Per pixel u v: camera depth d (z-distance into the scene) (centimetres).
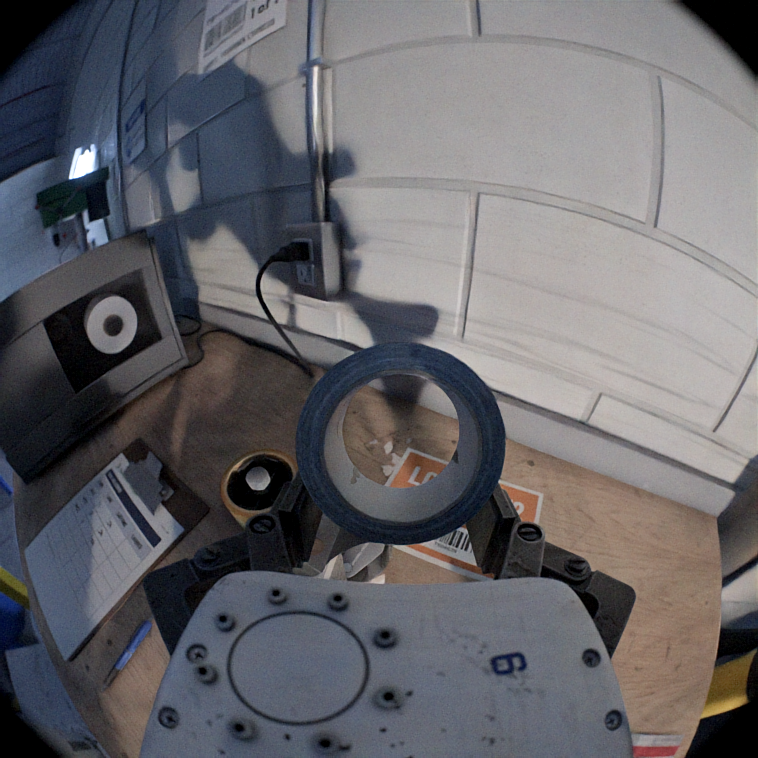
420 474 36.0
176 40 25.5
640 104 11.1
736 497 20.1
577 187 21.4
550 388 35.3
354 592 5.9
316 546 28.3
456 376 10.2
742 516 18.7
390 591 6.0
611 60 9.4
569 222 24.0
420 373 10.3
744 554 14.2
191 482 33.8
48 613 11.8
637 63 7.7
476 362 39.9
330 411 10.6
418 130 26.4
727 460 20.8
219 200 50.0
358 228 38.4
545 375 34.9
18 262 158.2
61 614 12.9
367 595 5.9
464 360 40.8
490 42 15.3
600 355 29.1
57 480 29.0
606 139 16.3
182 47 27.0
